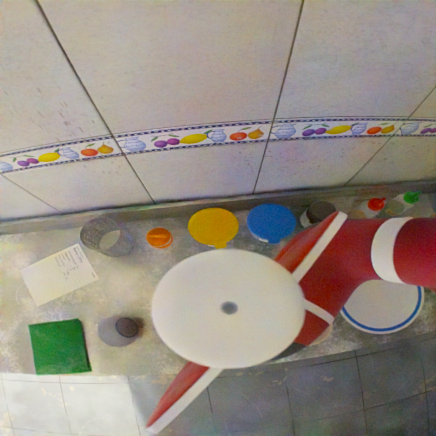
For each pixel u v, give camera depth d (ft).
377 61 1.058
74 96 1.123
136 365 2.225
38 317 2.377
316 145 1.806
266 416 4.308
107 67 0.991
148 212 2.533
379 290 2.433
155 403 4.423
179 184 2.204
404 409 4.207
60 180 1.884
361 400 4.355
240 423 4.262
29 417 4.186
